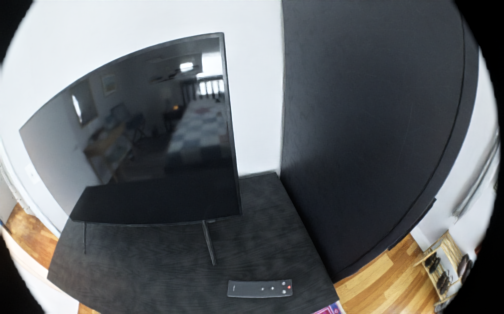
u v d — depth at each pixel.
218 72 0.219
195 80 0.218
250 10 0.343
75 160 0.221
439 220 0.523
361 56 0.165
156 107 0.224
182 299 0.243
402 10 0.062
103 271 0.246
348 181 0.253
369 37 0.136
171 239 0.398
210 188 0.333
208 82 0.224
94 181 0.261
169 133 0.252
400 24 0.077
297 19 0.290
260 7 0.341
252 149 0.593
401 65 0.104
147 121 0.232
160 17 0.300
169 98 0.223
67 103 0.161
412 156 0.116
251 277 0.304
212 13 0.331
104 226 0.395
